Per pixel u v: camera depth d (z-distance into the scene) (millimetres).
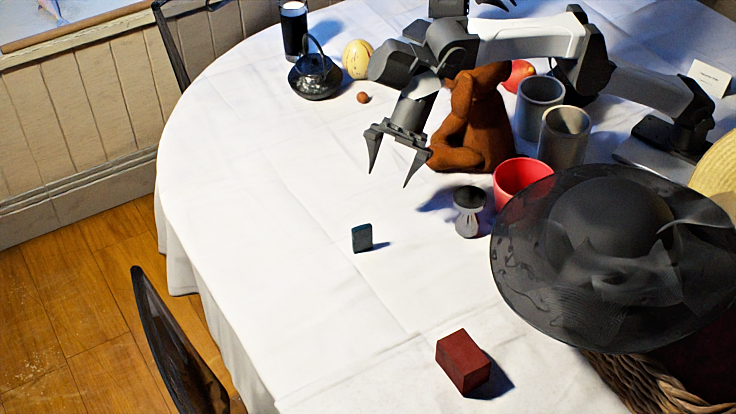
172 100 2560
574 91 1724
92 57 2337
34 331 2345
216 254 1506
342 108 1787
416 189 1610
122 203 2682
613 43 1925
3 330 2350
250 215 1574
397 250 1503
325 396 1293
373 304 1419
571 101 1727
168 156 1693
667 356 1189
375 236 1528
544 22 1361
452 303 1416
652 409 1198
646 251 1148
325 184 1626
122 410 2161
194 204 1596
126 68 2412
